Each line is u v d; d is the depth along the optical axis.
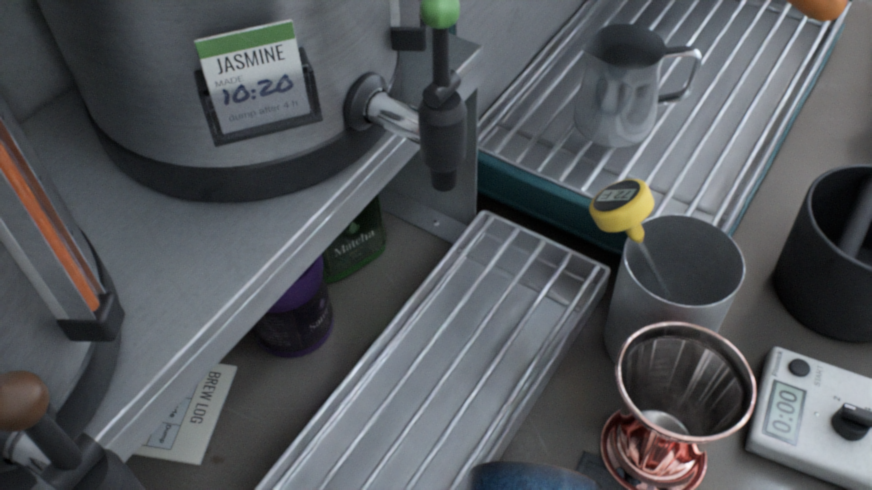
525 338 0.692
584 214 0.715
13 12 0.535
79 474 0.307
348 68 0.476
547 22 0.837
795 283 0.682
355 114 0.490
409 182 0.786
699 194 0.716
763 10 0.894
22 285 0.344
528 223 0.783
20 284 0.343
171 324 0.450
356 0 0.452
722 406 0.575
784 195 0.800
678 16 0.938
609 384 0.668
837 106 0.883
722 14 0.939
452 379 0.668
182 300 0.461
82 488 0.313
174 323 0.451
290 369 0.683
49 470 0.303
